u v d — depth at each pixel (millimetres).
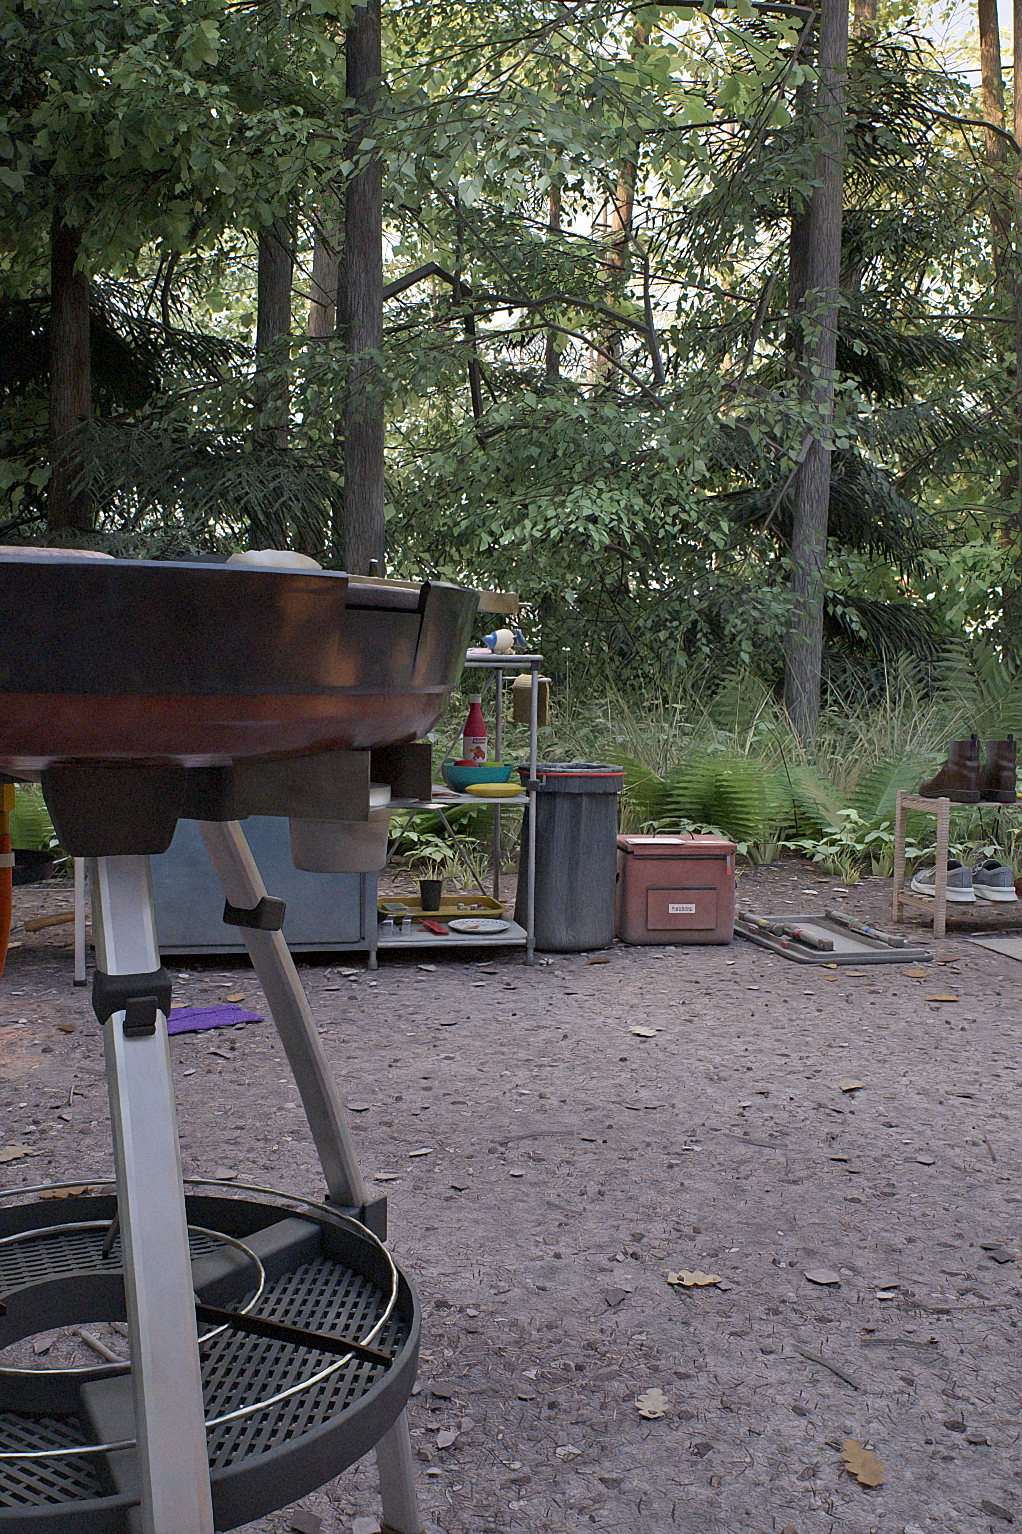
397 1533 1239
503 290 8197
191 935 3609
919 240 9470
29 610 668
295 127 5186
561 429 5949
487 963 3780
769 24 7468
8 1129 2388
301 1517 1309
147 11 5605
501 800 3752
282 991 1075
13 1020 3116
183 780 821
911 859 5544
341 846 833
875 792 6107
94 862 802
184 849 3590
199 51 5430
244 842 1023
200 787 988
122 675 688
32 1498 787
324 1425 813
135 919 795
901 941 3937
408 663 801
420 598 802
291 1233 1099
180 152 6288
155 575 680
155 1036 774
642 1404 1519
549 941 3928
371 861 844
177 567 683
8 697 682
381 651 776
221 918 3618
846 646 11035
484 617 14384
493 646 3825
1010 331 11175
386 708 800
